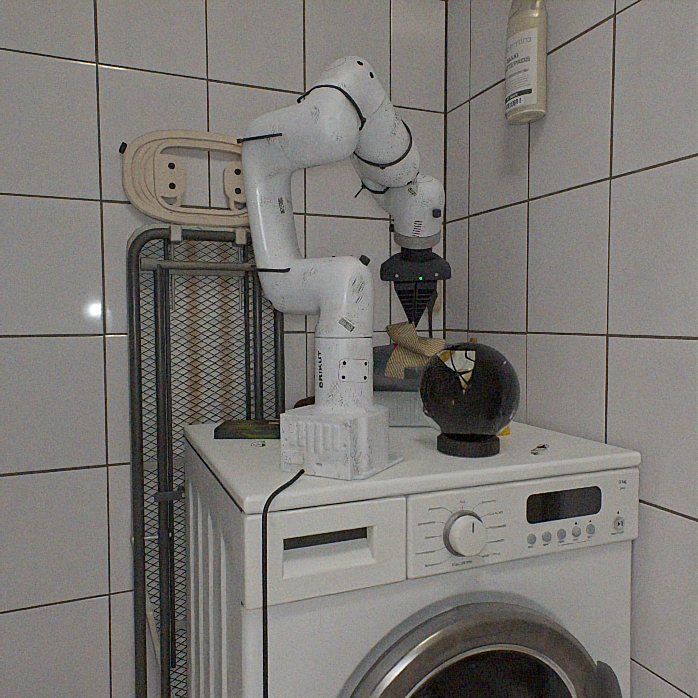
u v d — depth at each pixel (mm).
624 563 936
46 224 1143
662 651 930
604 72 1007
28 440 1148
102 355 1190
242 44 1265
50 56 1136
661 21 908
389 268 1037
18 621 1156
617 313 991
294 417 797
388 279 1047
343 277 803
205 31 1237
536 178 1163
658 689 939
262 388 1254
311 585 734
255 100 1280
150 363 1208
